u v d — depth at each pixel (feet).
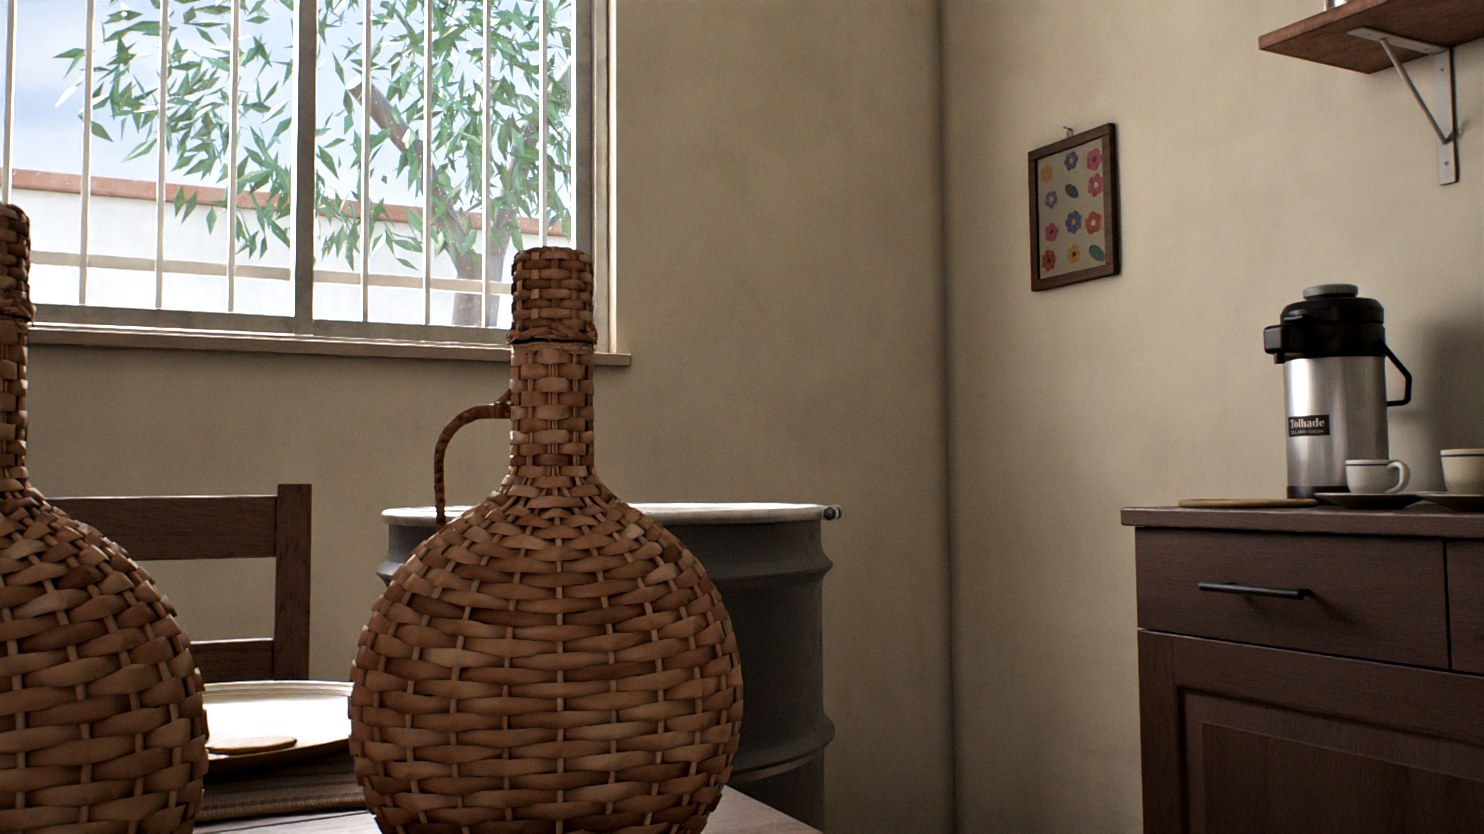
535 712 1.449
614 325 8.170
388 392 7.421
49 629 1.211
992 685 8.811
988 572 8.878
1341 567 4.738
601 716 1.472
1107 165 7.823
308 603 4.160
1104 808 7.798
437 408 7.553
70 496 6.605
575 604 1.475
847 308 8.995
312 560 7.159
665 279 8.326
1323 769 4.793
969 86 9.202
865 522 8.952
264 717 2.478
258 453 7.058
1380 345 5.680
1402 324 6.064
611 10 8.350
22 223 1.321
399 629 1.484
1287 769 4.939
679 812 1.518
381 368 7.410
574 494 1.555
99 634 1.234
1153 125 7.555
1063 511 8.193
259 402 7.078
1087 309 8.033
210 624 6.885
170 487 6.834
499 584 1.470
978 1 9.128
